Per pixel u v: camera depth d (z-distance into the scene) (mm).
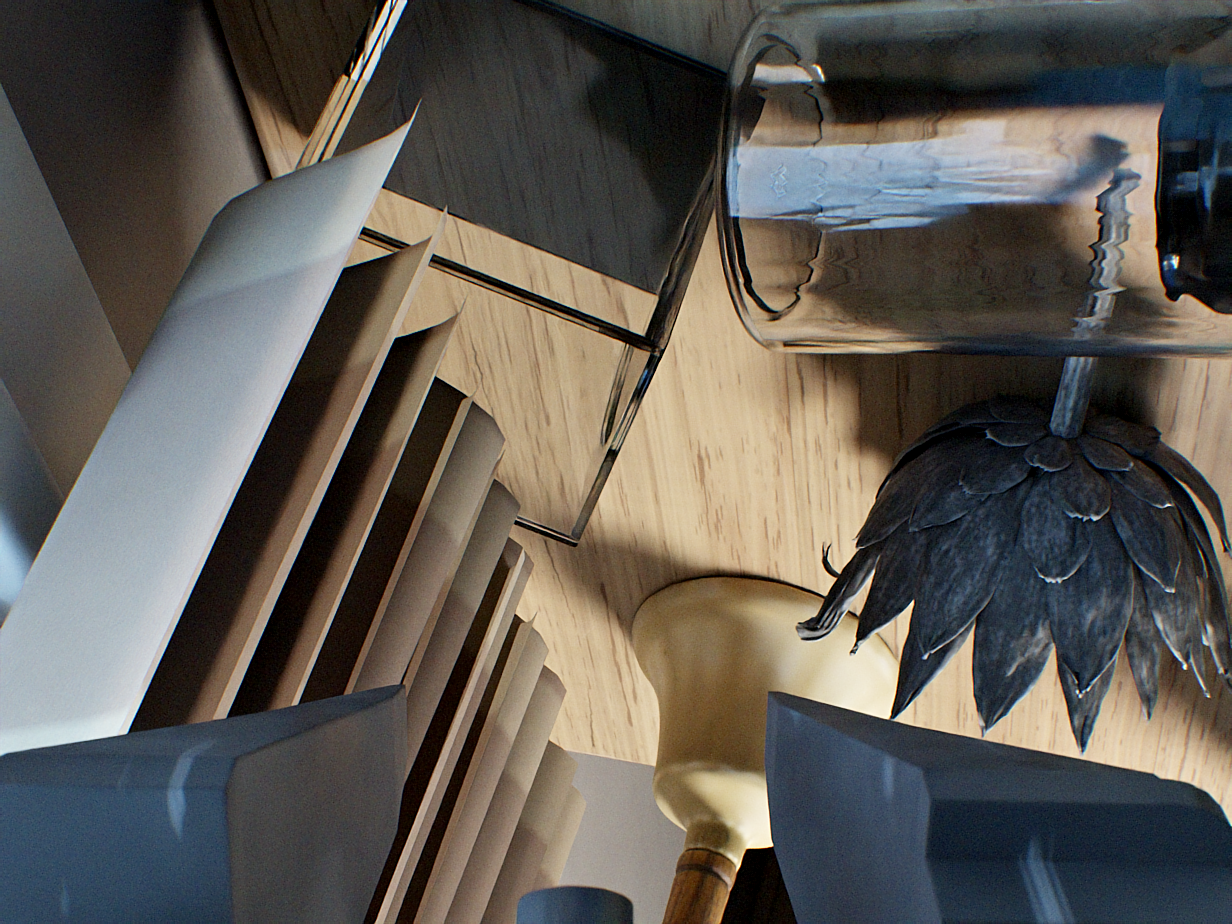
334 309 403
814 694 601
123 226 474
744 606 598
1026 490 460
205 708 348
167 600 326
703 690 601
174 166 493
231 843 192
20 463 387
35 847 191
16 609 357
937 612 460
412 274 392
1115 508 457
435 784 439
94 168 458
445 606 438
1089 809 189
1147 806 189
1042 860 191
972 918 182
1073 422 466
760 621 598
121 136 467
